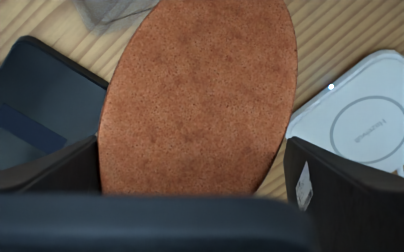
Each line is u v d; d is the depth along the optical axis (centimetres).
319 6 30.5
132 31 31.5
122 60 14.6
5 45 32.0
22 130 34.2
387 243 8.0
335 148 34.4
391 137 33.9
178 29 14.9
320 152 12.6
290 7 30.6
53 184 10.7
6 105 33.2
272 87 15.0
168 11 14.9
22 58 31.5
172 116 14.6
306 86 33.3
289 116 14.9
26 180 9.5
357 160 34.9
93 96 32.8
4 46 32.1
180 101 14.6
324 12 30.7
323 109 32.9
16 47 31.1
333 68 32.6
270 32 15.2
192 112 14.6
